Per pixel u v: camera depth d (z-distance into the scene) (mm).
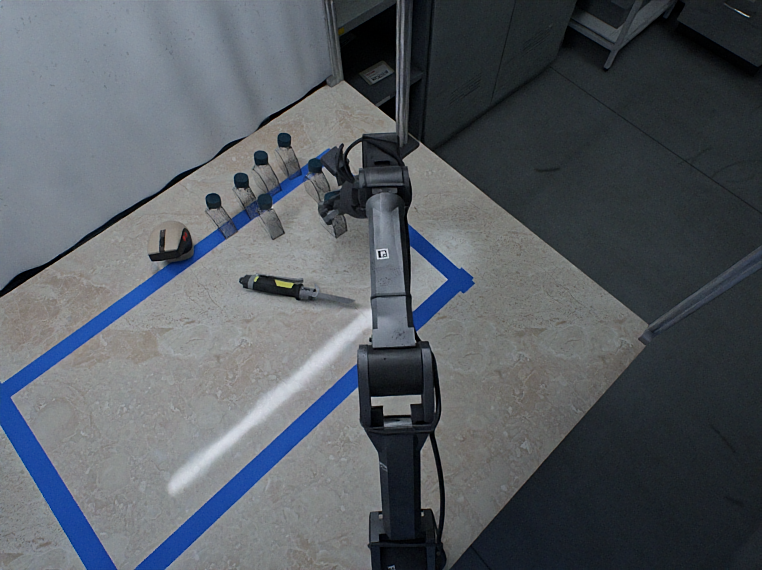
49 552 780
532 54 2213
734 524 1601
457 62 1847
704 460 1683
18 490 819
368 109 1167
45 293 971
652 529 1596
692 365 1823
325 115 1160
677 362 1828
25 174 854
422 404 567
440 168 1090
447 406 867
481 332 925
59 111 819
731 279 701
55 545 784
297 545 778
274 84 1101
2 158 811
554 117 2342
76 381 895
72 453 842
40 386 892
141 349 919
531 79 2437
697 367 1819
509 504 1630
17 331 938
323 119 1155
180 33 876
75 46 772
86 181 943
